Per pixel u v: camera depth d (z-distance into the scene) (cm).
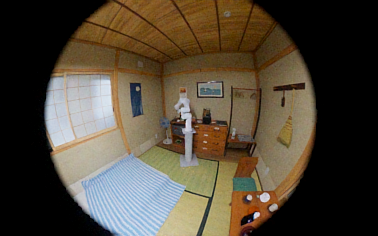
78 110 57.8
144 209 50.0
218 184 89.7
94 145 78.2
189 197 75.7
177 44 123.0
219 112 179.7
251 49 93.3
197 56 167.6
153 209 53.8
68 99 41.9
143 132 183.2
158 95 224.5
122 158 126.1
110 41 65.1
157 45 119.1
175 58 190.9
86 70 56.3
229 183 85.5
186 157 151.0
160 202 64.8
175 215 49.5
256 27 39.1
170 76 213.4
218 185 87.9
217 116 184.1
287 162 31.0
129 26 52.9
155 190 79.2
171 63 204.1
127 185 78.0
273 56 49.4
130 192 67.7
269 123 83.8
